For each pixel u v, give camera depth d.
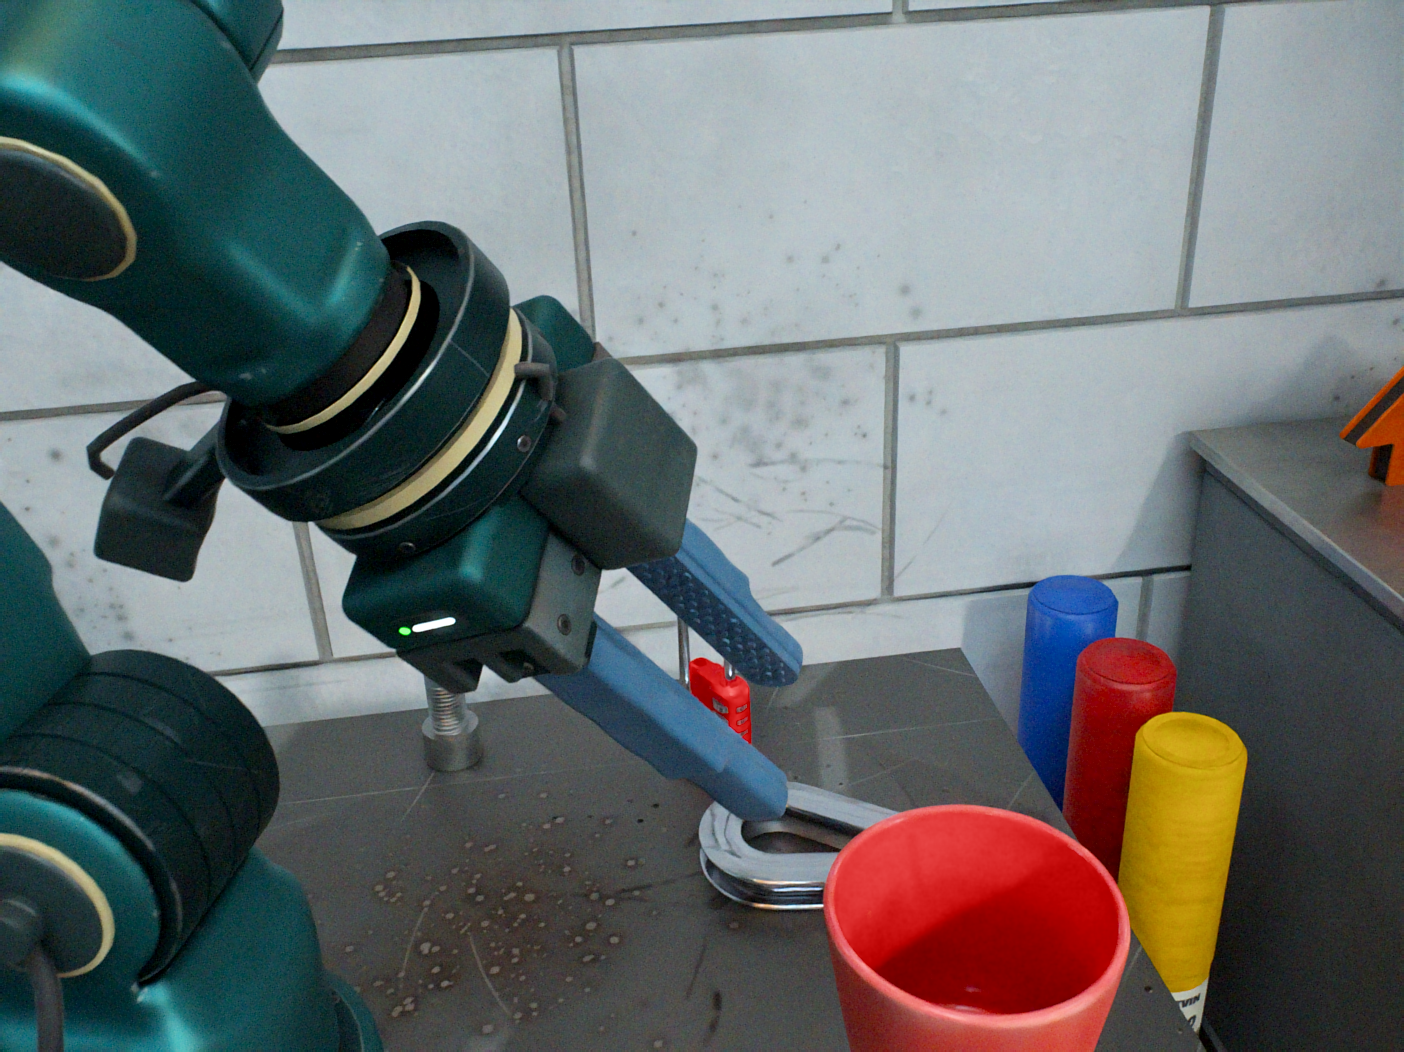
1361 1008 0.813
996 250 0.862
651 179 0.811
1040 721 0.922
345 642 0.920
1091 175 0.849
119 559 0.317
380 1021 0.556
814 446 0.905
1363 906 0.800
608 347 0.854
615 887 0.623
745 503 0.916
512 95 0.779
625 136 0.798
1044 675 0.905
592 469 0.269
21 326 0.798
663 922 0.601
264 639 0.911
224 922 0.370
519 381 0.270
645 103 0.792
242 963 0.369
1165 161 0.851
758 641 0.380
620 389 0.283
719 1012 0.552
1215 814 0.737
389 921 0.609
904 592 0.965
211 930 0.365
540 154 0.796
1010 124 0.827
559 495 0.277
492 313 0.261
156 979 0.346
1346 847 0.811
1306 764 0.846
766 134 0.809
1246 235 0.881
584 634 0.291
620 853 0.644
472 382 0.255
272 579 0.892
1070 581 0.914
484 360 0.257
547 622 0.280
